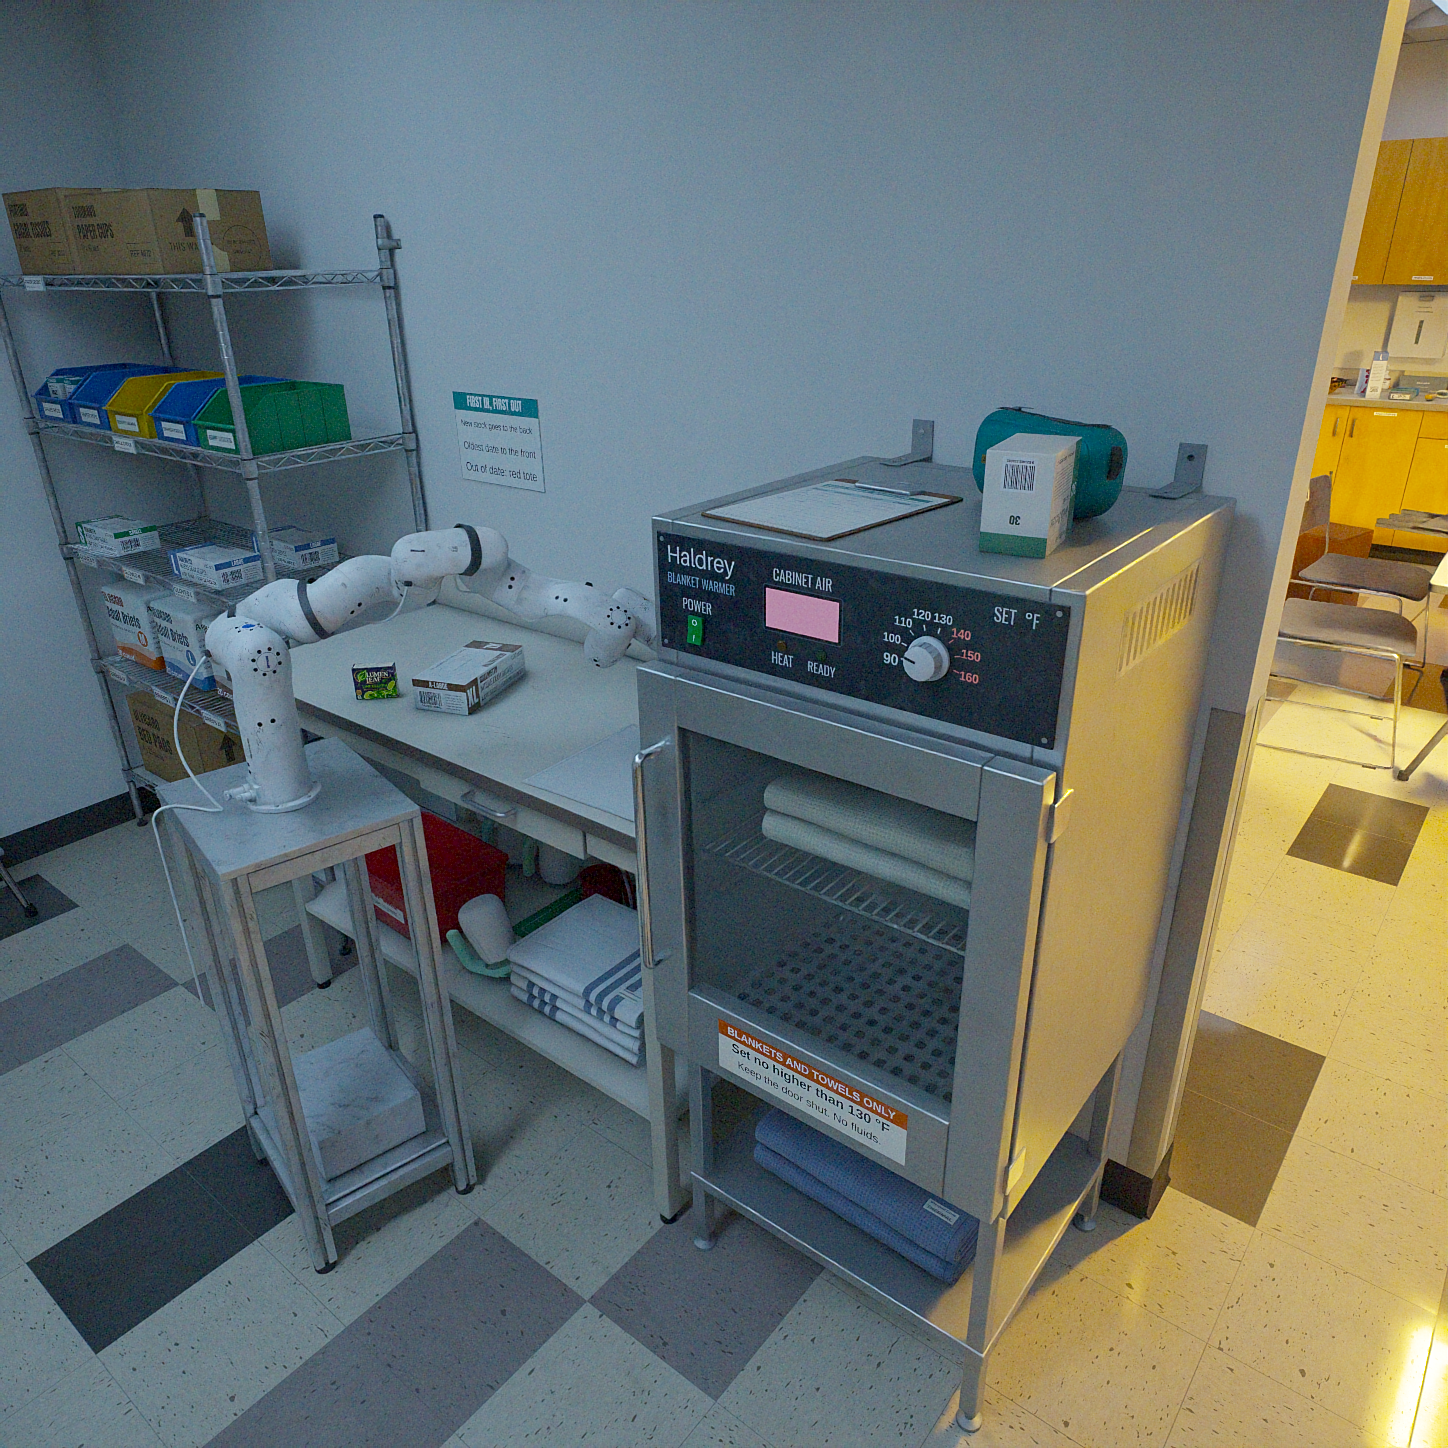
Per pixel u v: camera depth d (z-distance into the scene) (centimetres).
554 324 230.7
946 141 166.1
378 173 249.5
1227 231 146.6
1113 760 136.1
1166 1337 188.4
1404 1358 184.0
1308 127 137.1
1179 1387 180.1
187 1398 181.7
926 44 163.1
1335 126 135.4
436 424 267.0
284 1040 181.6
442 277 247.7
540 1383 182.9
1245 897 312.5
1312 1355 184.8
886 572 127.2
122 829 362.3
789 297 192.5
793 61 177.2
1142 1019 196.9
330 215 265.6
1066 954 141.3
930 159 168.5
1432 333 611.9
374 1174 205.9
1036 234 162.3
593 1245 207.9
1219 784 172.9
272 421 246.4
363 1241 209.8
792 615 138.1
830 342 190.4
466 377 254.1
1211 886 179.7
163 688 349.0
